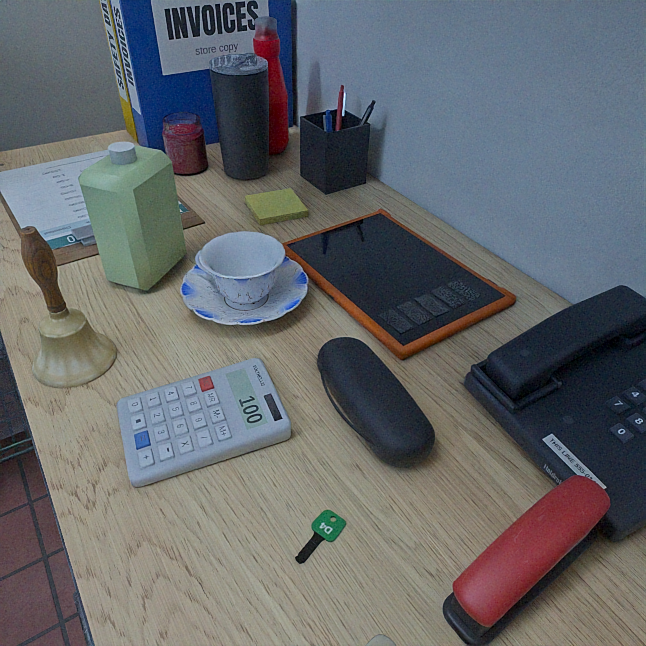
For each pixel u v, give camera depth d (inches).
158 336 24.56
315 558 16.99
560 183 25.66
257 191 35.28
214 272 23.79
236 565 16.77
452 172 31.29
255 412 20.38
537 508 15.97
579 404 20.17
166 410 20.59
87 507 18.15
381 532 17.69
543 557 14.99
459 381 22.85
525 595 16.00
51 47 43.88
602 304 21.50
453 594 15.97
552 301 27.14
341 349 21.89
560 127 24.74
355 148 34.33
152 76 36.00
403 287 26.97
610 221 24.20
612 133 22.86
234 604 15.92
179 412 20.37
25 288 27.00
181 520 17.85
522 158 26.98
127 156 24.05
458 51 28.14
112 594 16.07
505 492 18.91
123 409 20.69
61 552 47.07
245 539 17.41
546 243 27.44
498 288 27.10
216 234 31.21
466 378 21.93
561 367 21.43
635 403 19.78
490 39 26.32
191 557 16.94
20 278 27.61
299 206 33.03
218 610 15.79
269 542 17.35
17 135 45.94
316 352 23.99
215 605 15.89
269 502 18.41
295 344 24.35
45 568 46.03
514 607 15.73
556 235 26.79
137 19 33.78
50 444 20.02
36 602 43.99
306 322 25.51
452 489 18.94
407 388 22.48
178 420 20.10
